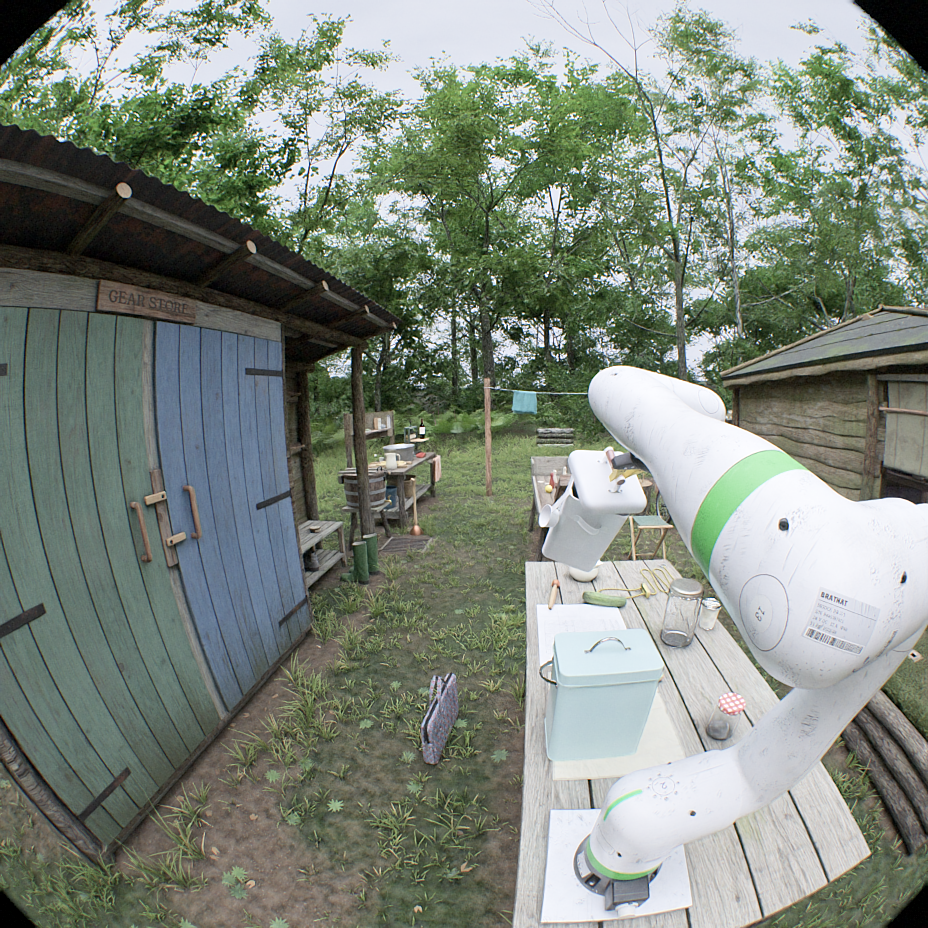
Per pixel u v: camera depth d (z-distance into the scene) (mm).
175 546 1245
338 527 3388
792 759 248
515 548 3924
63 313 653
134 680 918
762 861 266
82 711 645
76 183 431
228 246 1192
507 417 15957
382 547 4030
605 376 534
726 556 221
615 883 303
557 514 920
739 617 202
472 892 741
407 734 1542
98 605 834
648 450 386
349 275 14777
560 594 1444
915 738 413
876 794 461
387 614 2679
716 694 757
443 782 1259
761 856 278
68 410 742
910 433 1734
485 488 6713
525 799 565
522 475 7747
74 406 765
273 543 1949
